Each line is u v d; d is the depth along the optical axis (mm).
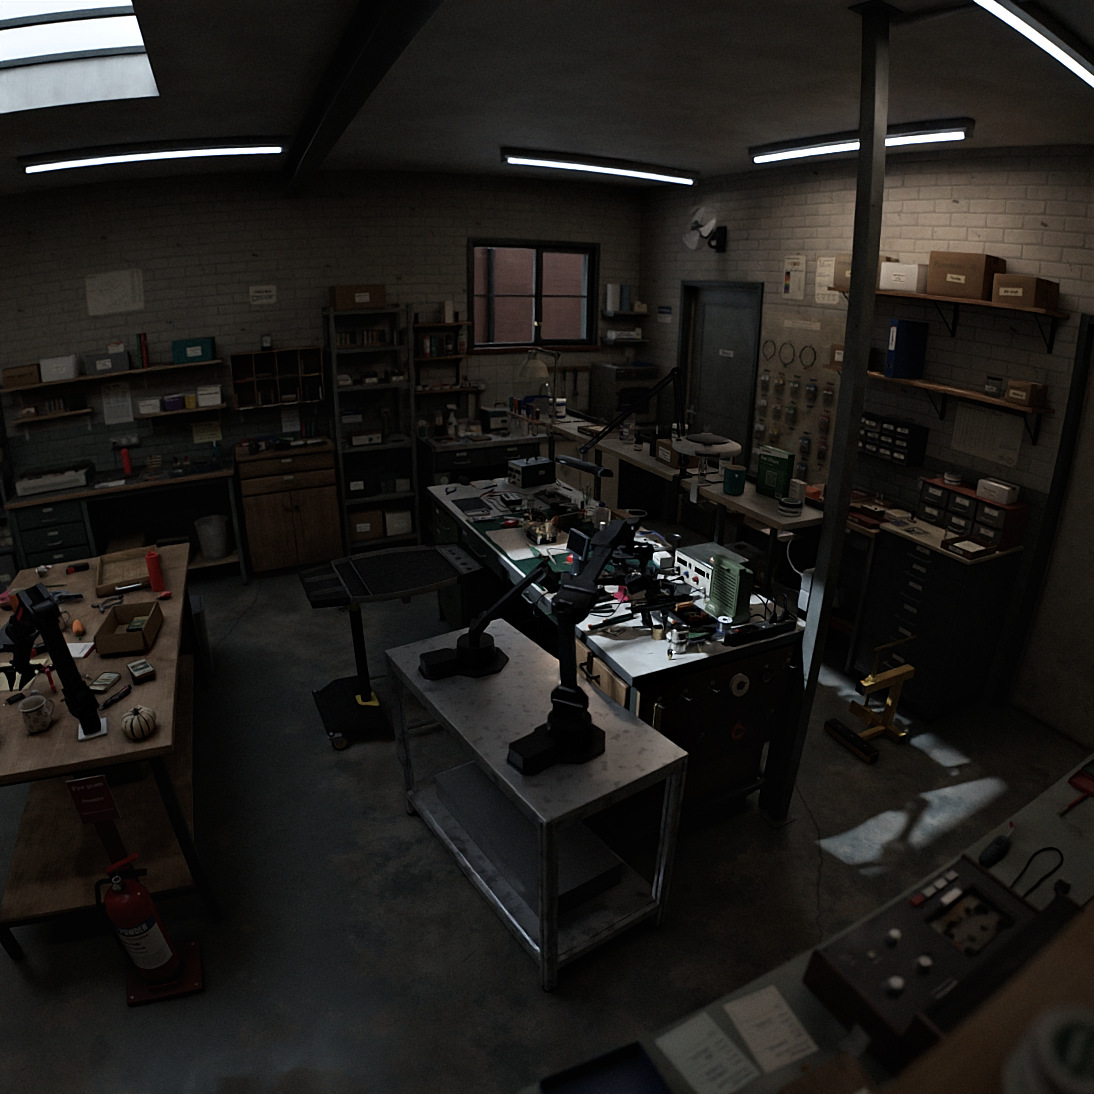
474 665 2264
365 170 4505
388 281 4917
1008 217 2835
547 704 2105
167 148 2996
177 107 2453
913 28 1647
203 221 4139
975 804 2692
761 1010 1040
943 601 3073
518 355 5612
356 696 3264
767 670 2324
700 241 5024
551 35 2033
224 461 4520
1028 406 2806
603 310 5764
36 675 1979
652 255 5614
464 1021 1812
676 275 5374
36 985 1661
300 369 4851
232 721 3159
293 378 4851
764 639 2319
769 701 2433
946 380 3402
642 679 2102
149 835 2133
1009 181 2770
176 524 4812
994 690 3420
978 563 2940
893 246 3505
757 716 2432
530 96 2806
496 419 5450
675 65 2307
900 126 2727
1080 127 2155
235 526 4486
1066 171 2495
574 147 3920
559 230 5368
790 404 4489
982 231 2988
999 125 2421
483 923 2171
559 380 5864
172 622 2403
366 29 1827
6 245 3531
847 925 2147
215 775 2776
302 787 2760
